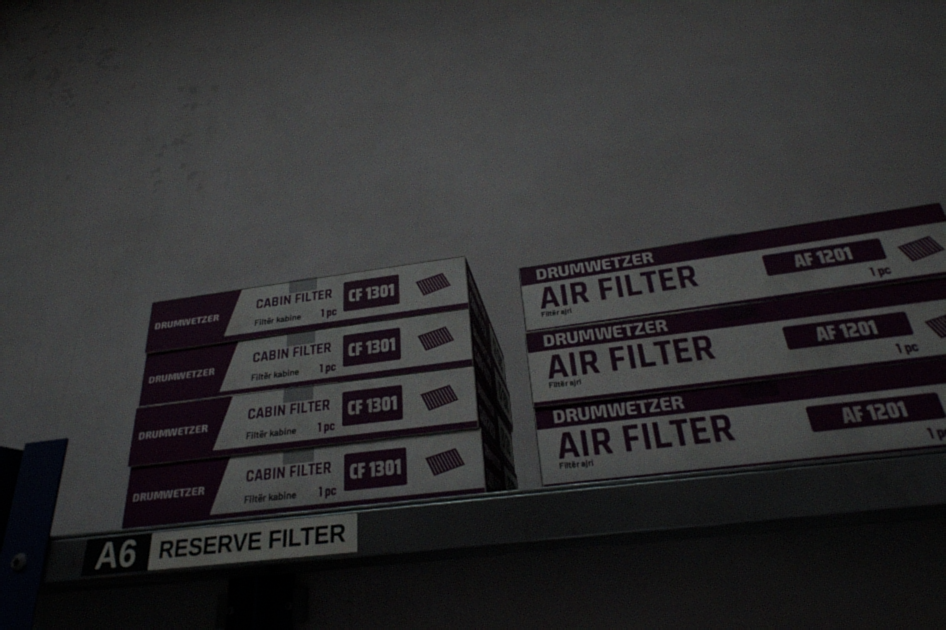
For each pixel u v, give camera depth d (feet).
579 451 1.317
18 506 1.431
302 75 3.730
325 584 2.545
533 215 3.058
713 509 1.179
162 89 3.903
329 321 1.536
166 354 1.589
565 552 2.430
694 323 1.374
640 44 3.361
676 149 3.061
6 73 4.249
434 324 1.483
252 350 1.547
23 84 4.169
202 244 3.358
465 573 2.466
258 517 1.331
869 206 2.767
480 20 3.645
